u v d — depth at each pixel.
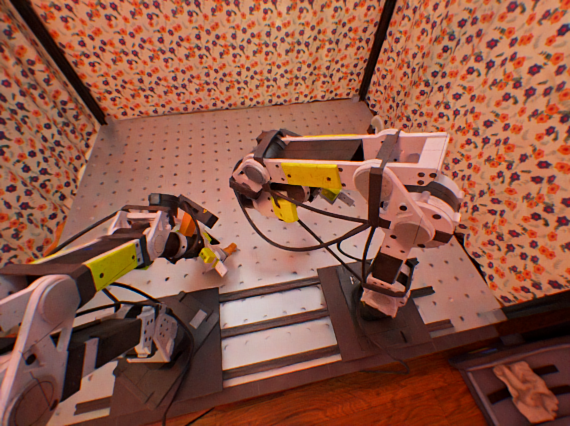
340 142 0.310
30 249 0.635
